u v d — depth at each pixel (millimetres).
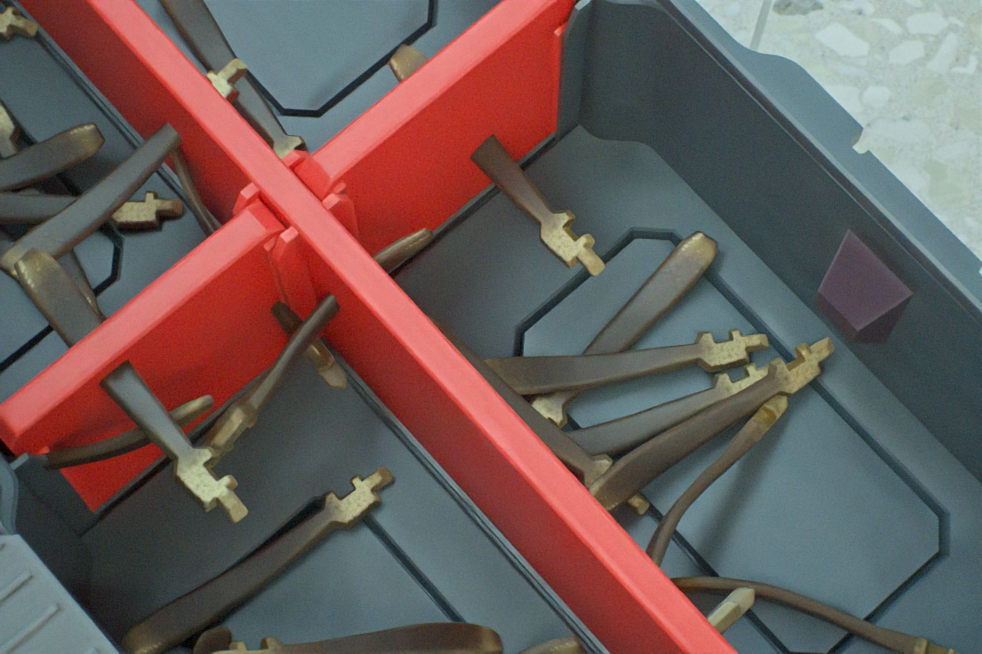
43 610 281
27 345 597
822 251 560
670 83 565
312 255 524
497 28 531
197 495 503
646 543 579
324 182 522
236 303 538
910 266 521
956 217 613
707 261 593
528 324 600
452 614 576
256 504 581
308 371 592
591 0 542
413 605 575
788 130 525
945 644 571
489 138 577
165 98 539
